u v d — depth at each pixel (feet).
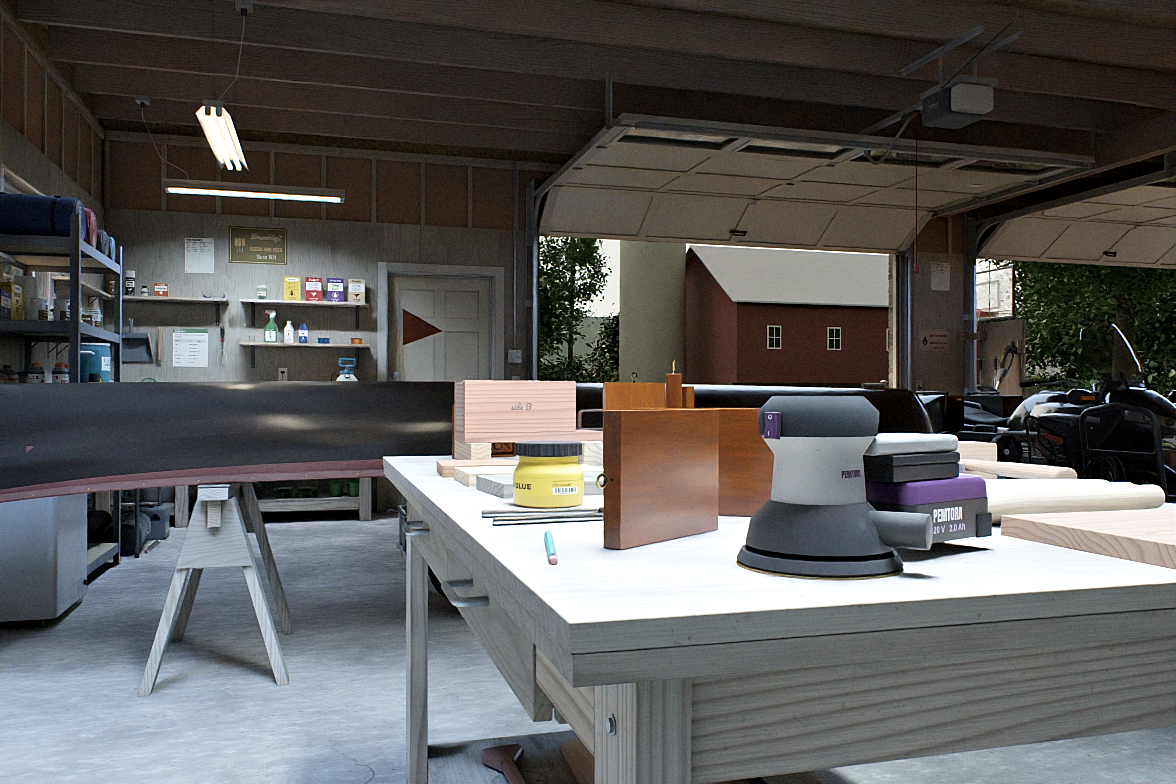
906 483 2.394
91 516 19.618
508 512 3.266
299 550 19.056
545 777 6.164
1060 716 2.262
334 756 8.052
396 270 25.672
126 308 23.783
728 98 22.864
